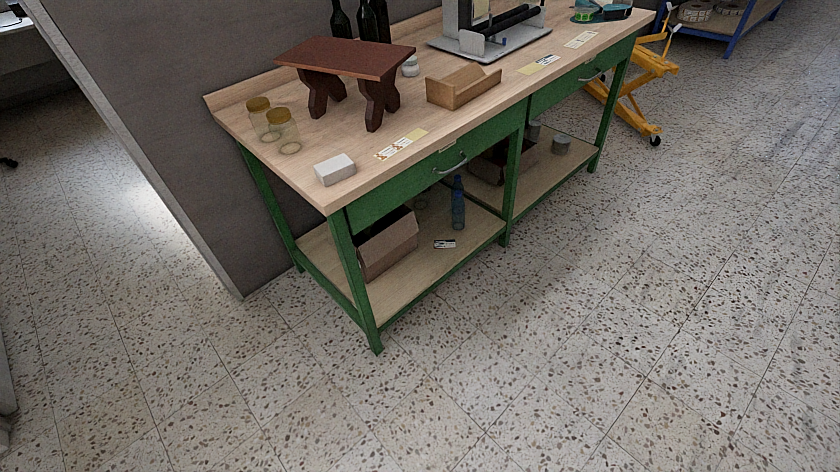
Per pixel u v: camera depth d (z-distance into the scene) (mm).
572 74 1580
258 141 1221
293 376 1617
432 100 1302
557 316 1724
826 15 3842
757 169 2314
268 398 1560
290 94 1438
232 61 1358
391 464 1364
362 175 1058
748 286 1760
